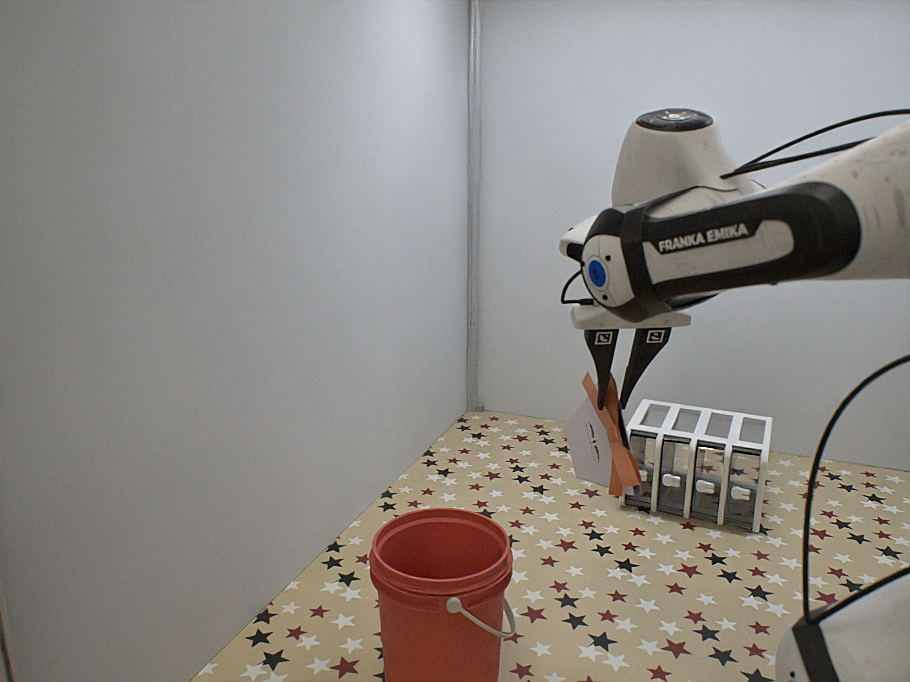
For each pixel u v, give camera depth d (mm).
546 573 1226
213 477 996
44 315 731
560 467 1597
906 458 1571
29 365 721
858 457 1606
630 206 632
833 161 481
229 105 950
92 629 828
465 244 1776
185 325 916
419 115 1470
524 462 1621
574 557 1270
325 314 1218
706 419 1444
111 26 770
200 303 937
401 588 883
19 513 727
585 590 1182
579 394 1805
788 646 524
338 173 1211
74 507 788
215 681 992
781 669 525
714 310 1639
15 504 722
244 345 1029
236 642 1066
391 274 1427
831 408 1601
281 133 1058
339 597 1166
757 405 1657
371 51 1270
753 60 1489
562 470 1584
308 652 1046
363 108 1265
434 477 1554
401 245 1455
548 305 1777
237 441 1036
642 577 1215
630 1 1545
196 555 980
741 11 1475
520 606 1143
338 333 1263
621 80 1590
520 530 1354
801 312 1575
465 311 1823
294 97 1078
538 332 1804
